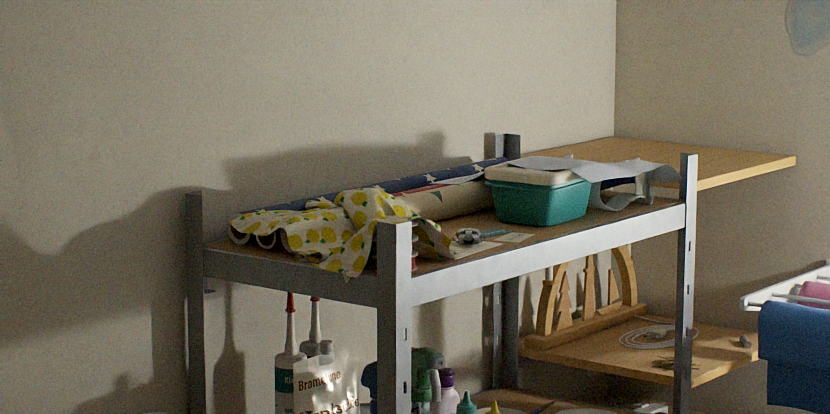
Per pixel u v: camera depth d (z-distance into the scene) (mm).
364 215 2781
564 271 3514
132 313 2749
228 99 2861
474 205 3042
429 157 3283
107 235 2692
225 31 2839
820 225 3510
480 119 3392
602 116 3721
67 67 2595
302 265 2665
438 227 2805
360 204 2798
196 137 2815
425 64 3244
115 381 2737
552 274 3489
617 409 3343
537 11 3499
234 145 2884
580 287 3727
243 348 2952
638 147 3602
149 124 2734
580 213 3024
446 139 3317
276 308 3004
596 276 3770
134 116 2708
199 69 2804
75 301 2656
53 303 2623
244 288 2938
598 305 3789
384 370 2591
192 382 2827
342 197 2816
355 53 3090
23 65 2532
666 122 3684
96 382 2706
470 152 3379
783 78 3515
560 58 3578
